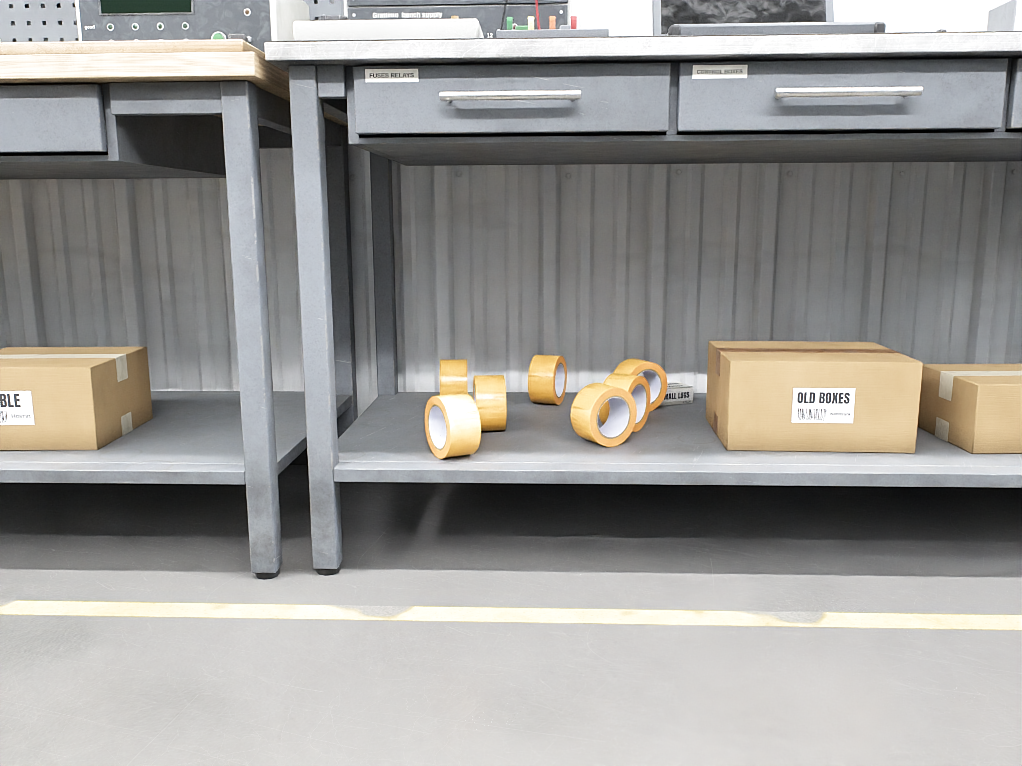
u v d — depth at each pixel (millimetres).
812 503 1890
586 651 1248
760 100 1337
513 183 2063
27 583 1491
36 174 1787
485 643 1273
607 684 1159
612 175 2056
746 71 1330
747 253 2076
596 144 1429
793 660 1220
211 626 1330
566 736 1043
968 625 1320
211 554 1617
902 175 2023
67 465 1504
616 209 2065
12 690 1151
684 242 2078
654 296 2085
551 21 1347
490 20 1700
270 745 1028
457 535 1708
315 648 1260
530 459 1527
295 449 1627
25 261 2135
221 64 1309
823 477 1445
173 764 993
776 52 1291
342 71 1362
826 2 1557
